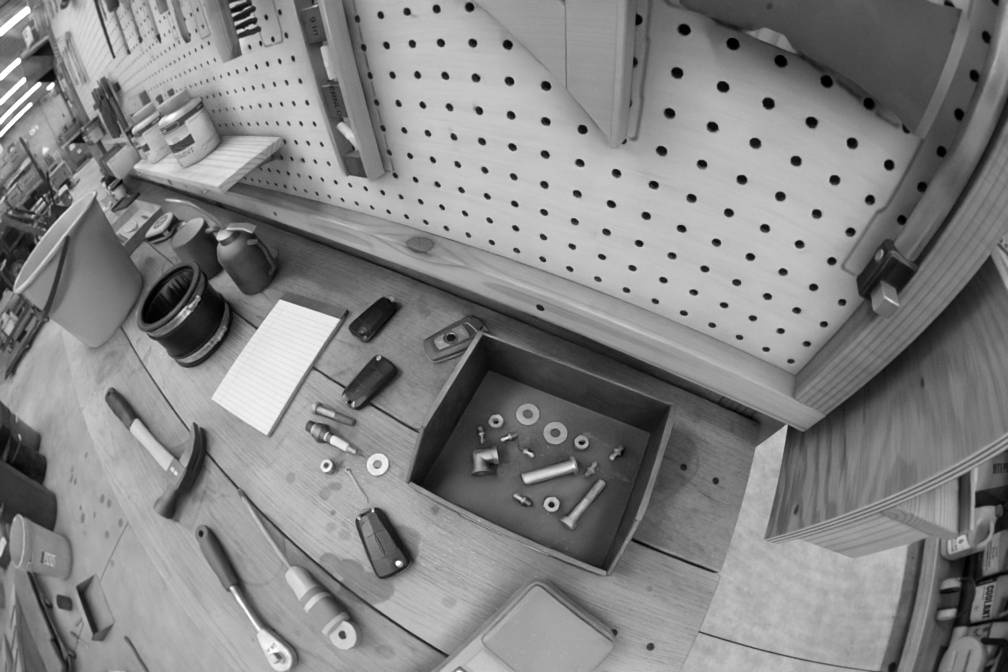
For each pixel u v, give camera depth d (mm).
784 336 247
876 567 897
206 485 365
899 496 152
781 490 321
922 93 71
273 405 418
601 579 314
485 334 379
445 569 326
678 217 228
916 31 52
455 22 183
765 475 1186
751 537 1070
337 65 216
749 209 194
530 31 156
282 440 401
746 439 379
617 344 326
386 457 389
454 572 324
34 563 622
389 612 301
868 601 831
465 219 333
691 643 269
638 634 281
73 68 459
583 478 366
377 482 374
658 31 141
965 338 123
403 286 523
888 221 140
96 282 440
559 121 215
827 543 247
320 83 242
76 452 1251
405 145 291
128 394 439
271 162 405
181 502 350
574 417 403
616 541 314
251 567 316
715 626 920
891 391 197
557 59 163
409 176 320
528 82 201
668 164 202
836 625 819
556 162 242
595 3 130
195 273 428
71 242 357
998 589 378
